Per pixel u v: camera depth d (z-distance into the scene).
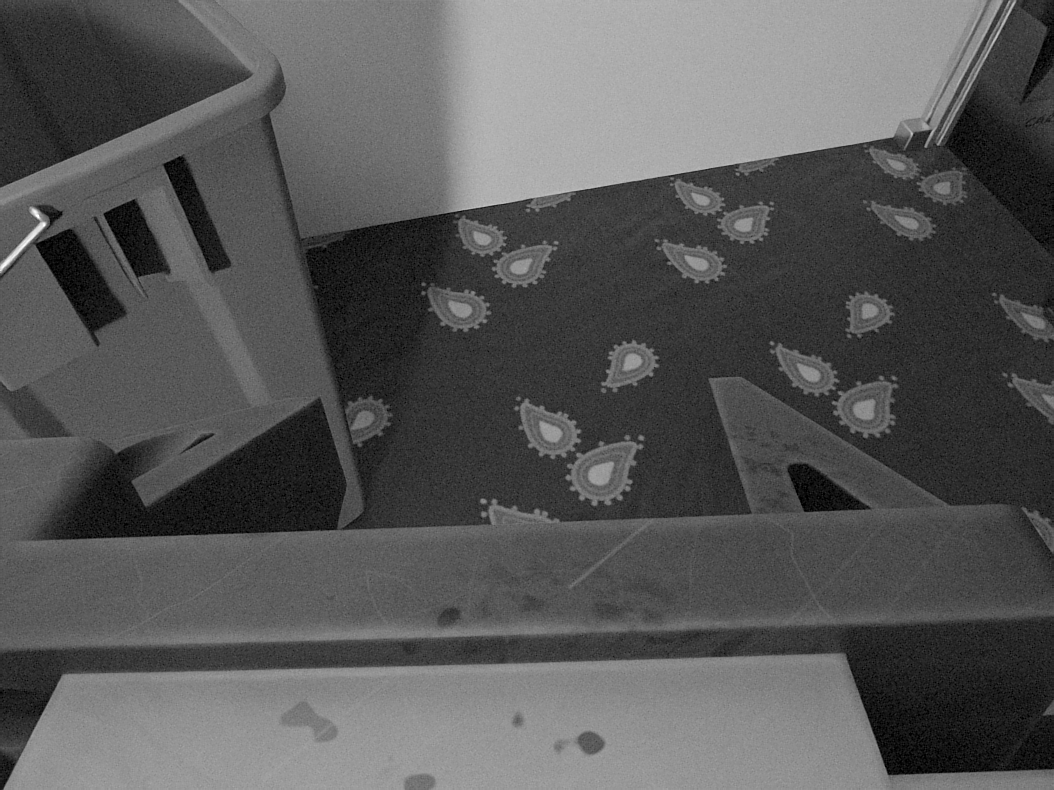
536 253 0.817
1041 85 1.421
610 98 0.790
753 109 0.853
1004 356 0.743
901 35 0.826
